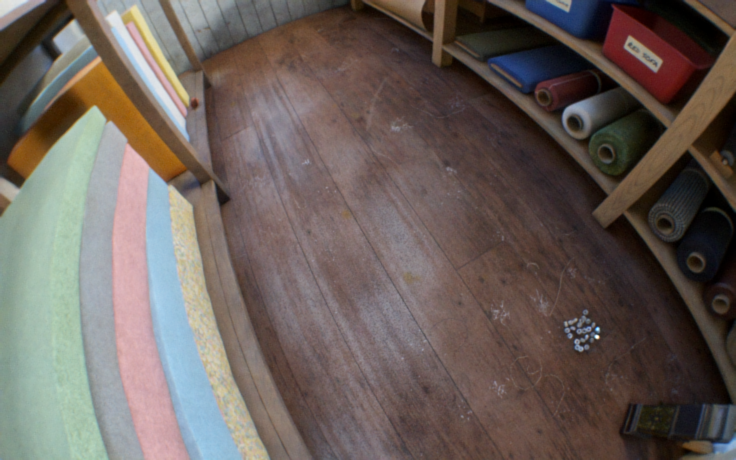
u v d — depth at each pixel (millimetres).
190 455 289
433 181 916
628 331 679
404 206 877
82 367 177
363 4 1569
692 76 386
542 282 761
